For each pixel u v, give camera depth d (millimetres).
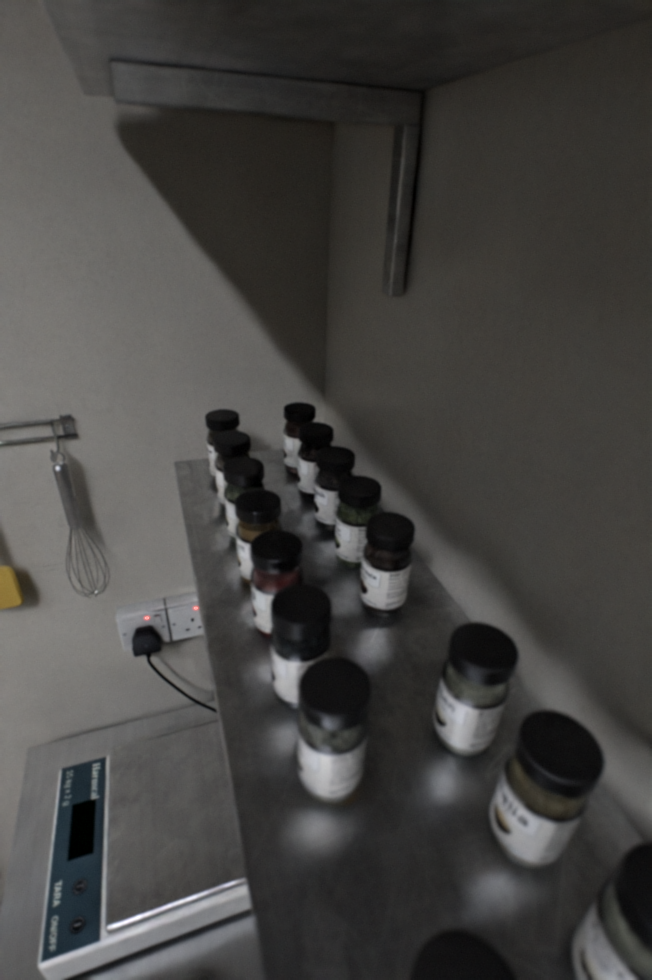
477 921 298
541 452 387
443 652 472
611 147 296
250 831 336
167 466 838
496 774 374
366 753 385
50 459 736
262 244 718
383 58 352
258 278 739
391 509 668
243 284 736
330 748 320
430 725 407
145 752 879
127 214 650
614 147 294
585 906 306
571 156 323
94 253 659
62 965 664
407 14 264
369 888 310
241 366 795
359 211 632
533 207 360
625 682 341
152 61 384
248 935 741
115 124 603
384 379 632
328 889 309
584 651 373
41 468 773
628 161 287
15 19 535
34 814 873
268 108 428
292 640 384
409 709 419
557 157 334
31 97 568
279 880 313
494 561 464
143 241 670
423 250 505
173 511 882
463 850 330
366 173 600
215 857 744
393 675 448
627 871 236
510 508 432
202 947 727
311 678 324
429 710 419
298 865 320
